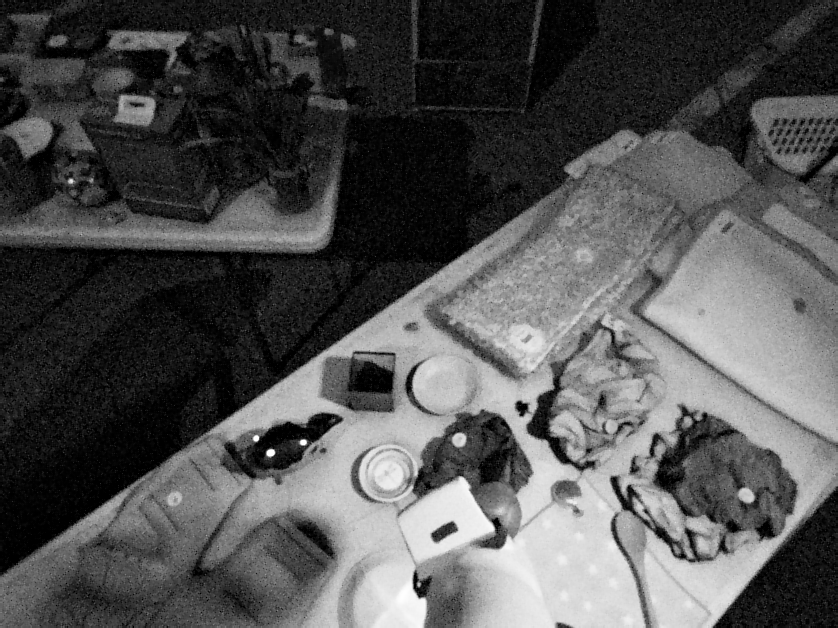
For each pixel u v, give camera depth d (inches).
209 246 52.57
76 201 51.50
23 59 63.09
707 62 111.34
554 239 48.15
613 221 48.35
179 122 45.58
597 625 35.25
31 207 53.58
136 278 85.93
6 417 74.56
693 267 46.23
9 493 69.44
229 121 42.67
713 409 42.58
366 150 99.66
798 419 41.57
